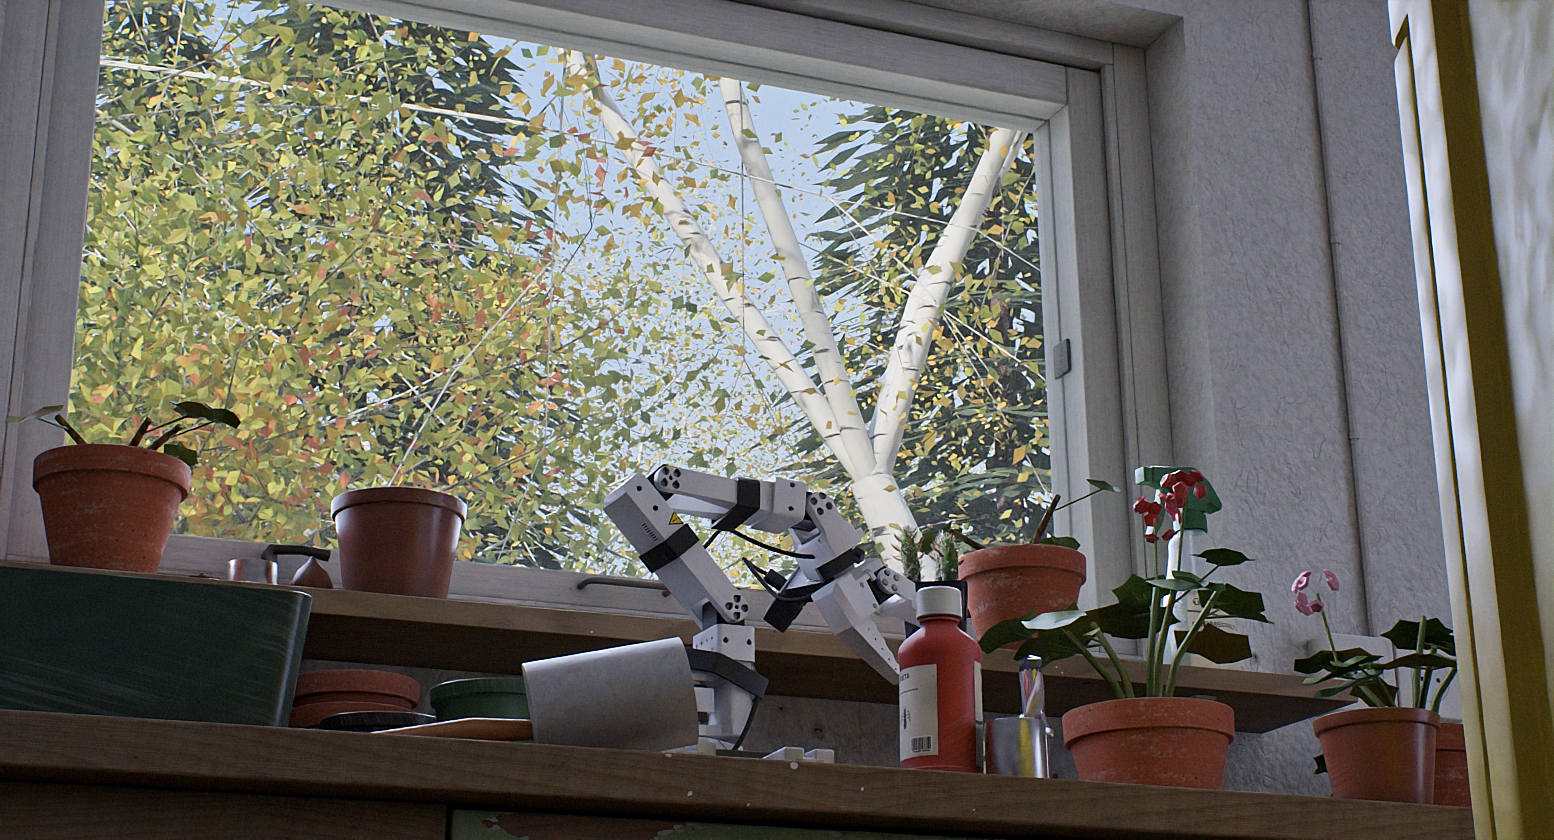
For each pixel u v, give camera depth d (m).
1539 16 1.114
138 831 1.482
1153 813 1.727
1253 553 2.635
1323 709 2.449
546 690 1.641
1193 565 2.487
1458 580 1.225
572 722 1.638
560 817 1.589
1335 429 2.734
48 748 1.438
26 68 2.340
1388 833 1.802
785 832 1.649
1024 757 1.725
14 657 1.540
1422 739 1.911
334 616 2.034
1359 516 2.699
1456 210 1.220
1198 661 2.411
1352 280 2.814
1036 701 1.854
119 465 2.014
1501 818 1.155
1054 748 2.459
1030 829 1.703
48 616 1.553
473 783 1.535
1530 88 1.131
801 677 2.280
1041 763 1.731
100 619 1.566
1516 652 1.147
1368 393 2.770
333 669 2.187
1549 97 1.101
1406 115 1.313
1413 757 1.903
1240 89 2.838
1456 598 1.230
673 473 1.950
